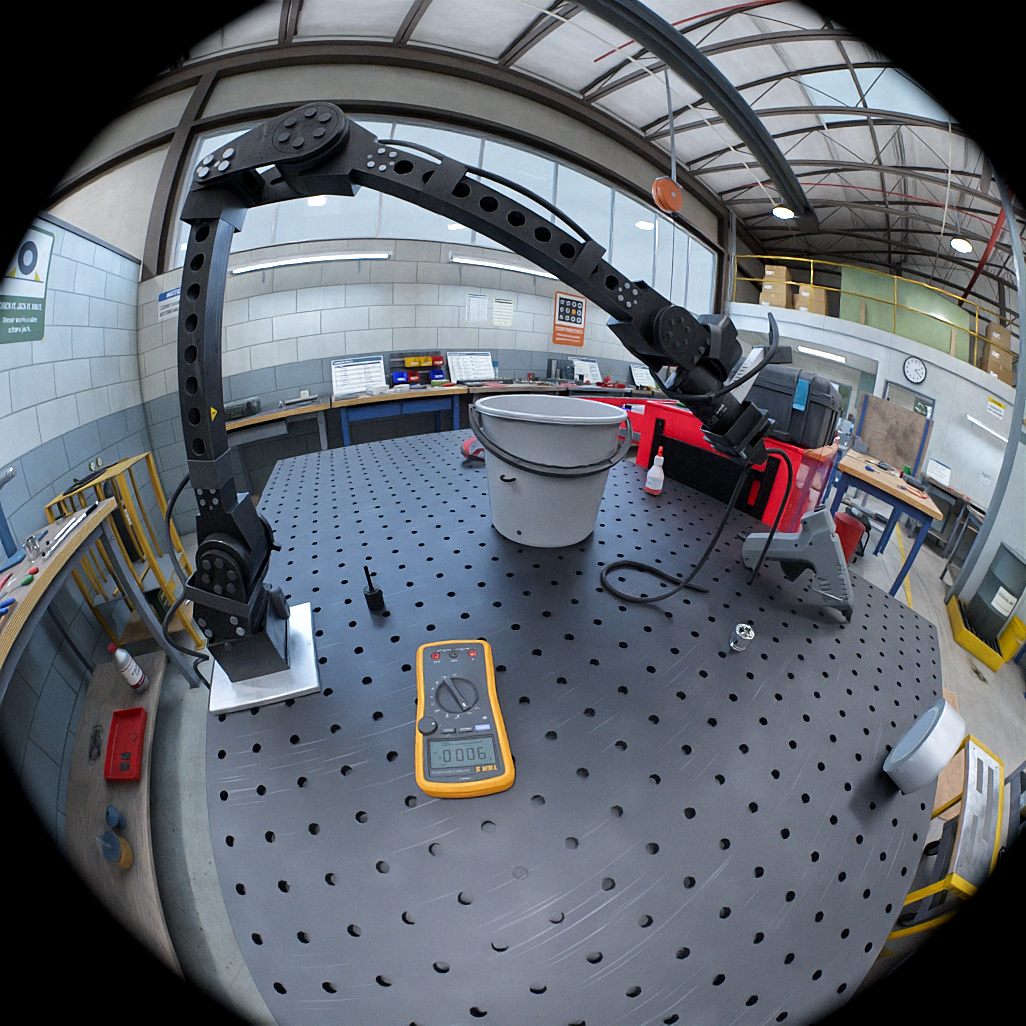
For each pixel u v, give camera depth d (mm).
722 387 338
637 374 3978
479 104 1456
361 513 675
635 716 303
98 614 552
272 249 1394
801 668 333
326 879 117
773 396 747
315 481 832
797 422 706
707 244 3919
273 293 1589
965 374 1411
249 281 1417
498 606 469
